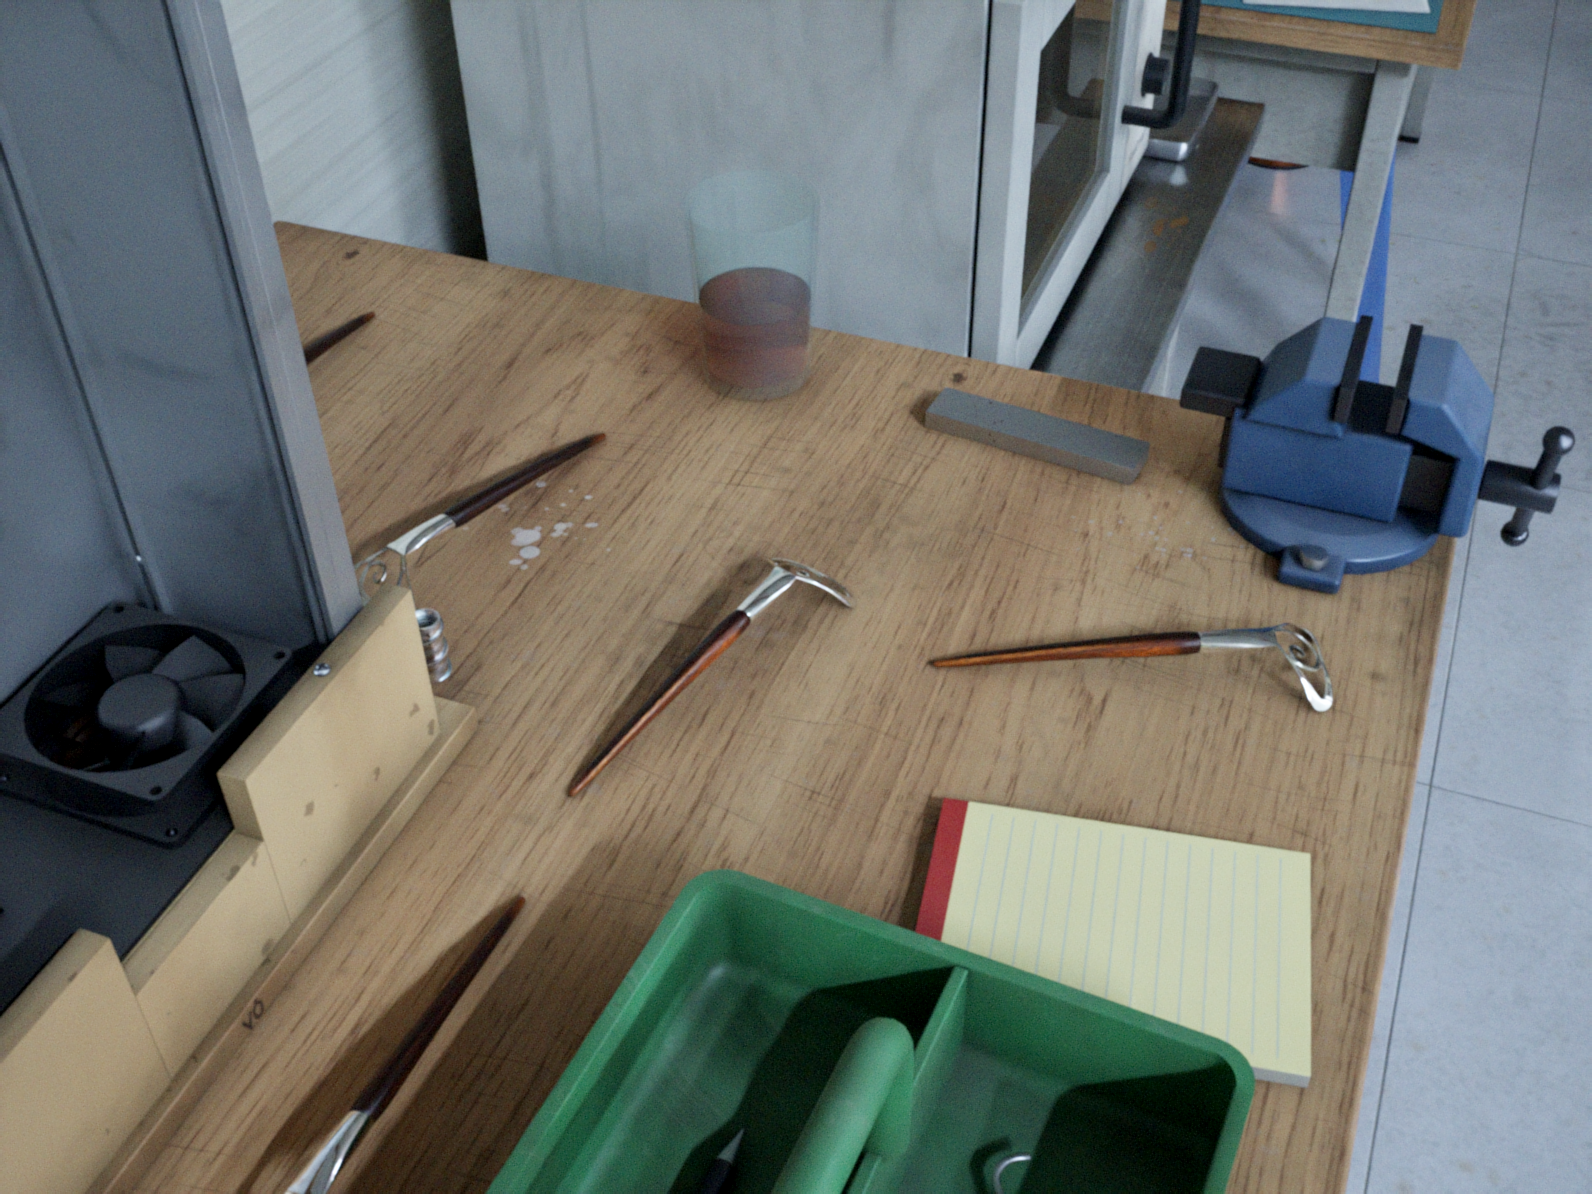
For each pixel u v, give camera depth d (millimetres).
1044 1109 577
